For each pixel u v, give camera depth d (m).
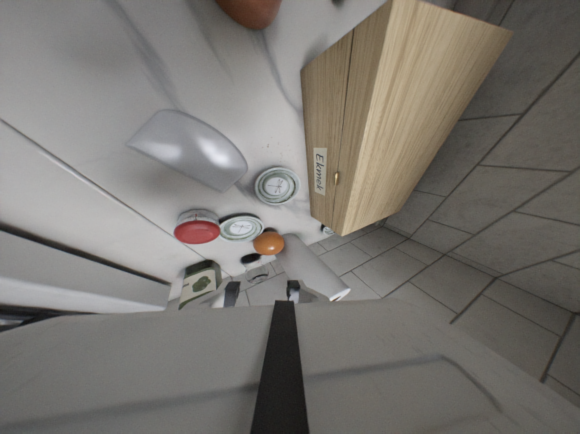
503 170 0.256
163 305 0.267
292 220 0.370
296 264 0.297
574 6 0.160
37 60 0.106
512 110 0.221
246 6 0.118
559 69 0.182
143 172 0.174
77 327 0.054
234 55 0.146
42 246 0.165
